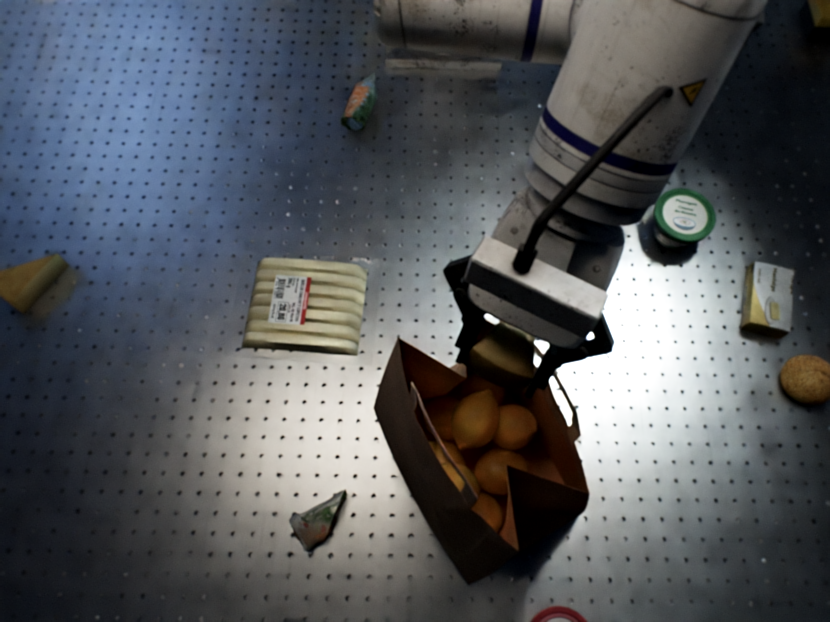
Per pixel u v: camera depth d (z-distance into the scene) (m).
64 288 1.014
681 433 0.953
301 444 0.932
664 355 0.998
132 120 1.138
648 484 0.924
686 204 1.037
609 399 0.970
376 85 1.182
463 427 0.834
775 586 0.877
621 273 1.050
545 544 0.889
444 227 1.074
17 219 1.058
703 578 0.878
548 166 0.468
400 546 0.884
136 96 1.158
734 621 0.859
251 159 1.114
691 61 0.406
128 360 0.973
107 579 0.858
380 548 0.882
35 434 0.930
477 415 0.832
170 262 1.036
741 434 0.955
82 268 1.028
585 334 0.443
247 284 1.025
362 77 1.191
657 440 0.948
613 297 1.033
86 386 0.956
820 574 0.884
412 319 1.010
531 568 0.877
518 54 0.544
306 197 1.088
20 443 0.922
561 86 0.456
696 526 0.904
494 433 0.847
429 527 0.894
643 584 0.873
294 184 1.097
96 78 1.171
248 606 0.851
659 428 0.955
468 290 0.557
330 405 0.955
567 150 0.455
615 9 0.410
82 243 1.045
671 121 0.430
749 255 1.069
